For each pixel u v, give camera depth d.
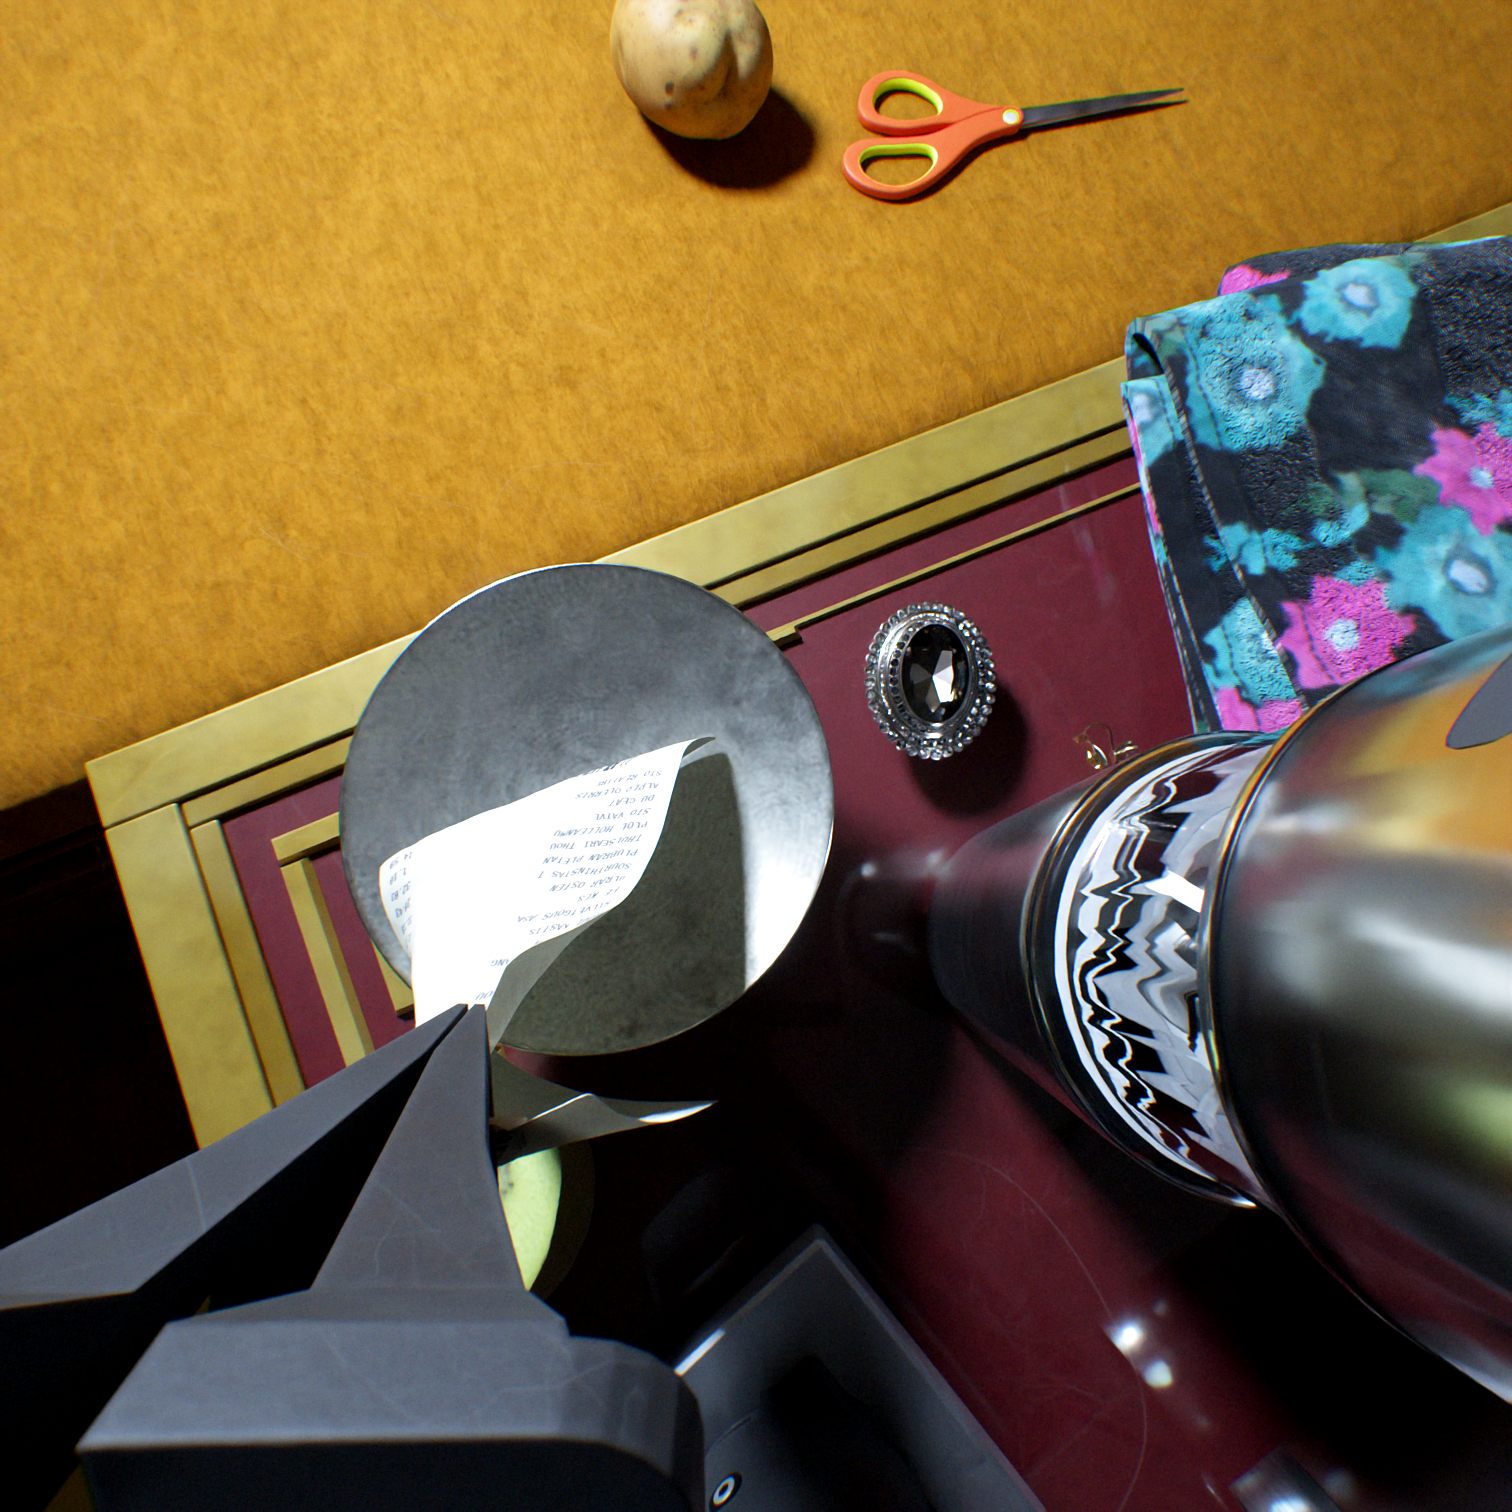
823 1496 0.169
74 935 0.663
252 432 0.436
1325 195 0.473
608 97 0.472
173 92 0.467
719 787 0.218
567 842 0.186
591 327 0.449
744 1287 0.222
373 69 0.472
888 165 0.468
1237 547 0.236
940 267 0.459
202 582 0.423
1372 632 0.221
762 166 0.467
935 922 0.225
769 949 0.200
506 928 0.169
